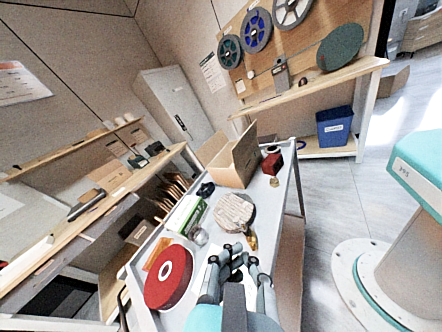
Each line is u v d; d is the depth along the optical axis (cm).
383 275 49.2
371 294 53.5
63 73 124.1
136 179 114.5
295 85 128.1
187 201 44.1
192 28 148.4
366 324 53.4
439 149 21.7
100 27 146.6
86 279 132.9
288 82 122.7
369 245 70.6
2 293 61.9
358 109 124.8
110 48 153.3
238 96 171.4
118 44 159.7
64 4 125.7
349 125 107.6
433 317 42.1
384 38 92.0
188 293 27.5
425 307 39.9
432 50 217.2
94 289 136.7
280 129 178.2
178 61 185.3
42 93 113.6
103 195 113.4
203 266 30.5
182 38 161.3
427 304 38.4
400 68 218.7
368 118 92.0
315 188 116.7
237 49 125.3
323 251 80.6
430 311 39.9
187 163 240.3
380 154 113.9
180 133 181.9
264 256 26.5
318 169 131.6
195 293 26.8
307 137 159.2
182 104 183.1
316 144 141.2
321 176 123.6
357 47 89.8
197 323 7.5
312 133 160.9
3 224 98.6
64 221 113.7
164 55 190.0
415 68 197.5
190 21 144.7
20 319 66.5
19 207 103.9
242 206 35.1
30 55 109.9
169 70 168.0
